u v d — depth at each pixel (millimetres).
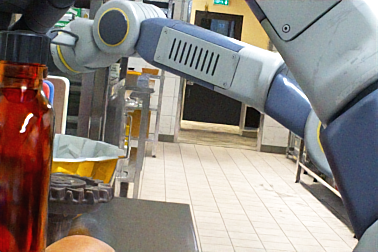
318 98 351
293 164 8950
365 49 339
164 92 9777
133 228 893
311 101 356
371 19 340
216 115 12156
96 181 715
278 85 735
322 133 348
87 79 1655
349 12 346
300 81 360
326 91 347
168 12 8335
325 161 692
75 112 3348
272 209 5937
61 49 884
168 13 8336
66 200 650
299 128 721
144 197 5862
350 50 344
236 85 766
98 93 2015
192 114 12138
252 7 377
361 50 340
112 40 836
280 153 9917
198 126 12711
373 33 338
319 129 699
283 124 734
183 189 6419
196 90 12104
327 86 347
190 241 860
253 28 15531
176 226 930
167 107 9797
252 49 764
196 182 6863
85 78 1654
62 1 502
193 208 5641
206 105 12134
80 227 867
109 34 838
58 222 686
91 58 866
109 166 863
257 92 750
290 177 7833
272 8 367
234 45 770
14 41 415
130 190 6096
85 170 828
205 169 7751
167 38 807
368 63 335
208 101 12129
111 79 2890
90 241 519
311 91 354
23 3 516
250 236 4906
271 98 738
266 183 7251
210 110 12144
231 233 4937
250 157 9186
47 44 427
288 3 362
